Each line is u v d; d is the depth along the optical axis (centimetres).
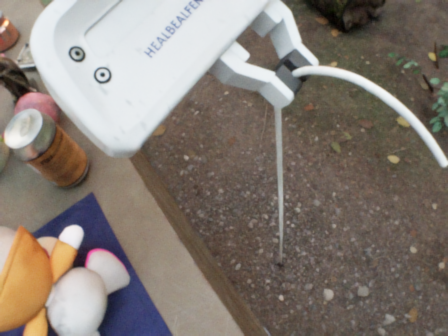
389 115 153.0
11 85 53.7
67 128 53.5
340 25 170.8
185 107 169.8
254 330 70.3
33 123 39.4
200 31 17.0
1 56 49.7
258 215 141.8
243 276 132.6
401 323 115.6
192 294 40.1
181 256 42.3
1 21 61.3
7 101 58.6
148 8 16.5
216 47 17.3
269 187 146.7
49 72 14.1
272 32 21.2
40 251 33.6
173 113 169.5
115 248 43.7
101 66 15.3
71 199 47.8
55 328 33.2
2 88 60.4
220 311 38.8
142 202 46.1
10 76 51.7
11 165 52.1
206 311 39.0
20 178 50.7
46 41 13.9
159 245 43.2
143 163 96.3
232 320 38.2
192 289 40.3
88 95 14.8
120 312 40.0
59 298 33.4
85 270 36.5
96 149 50.8
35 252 32.5
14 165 52.0
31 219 47.3
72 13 14.4
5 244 30.5
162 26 16.4
